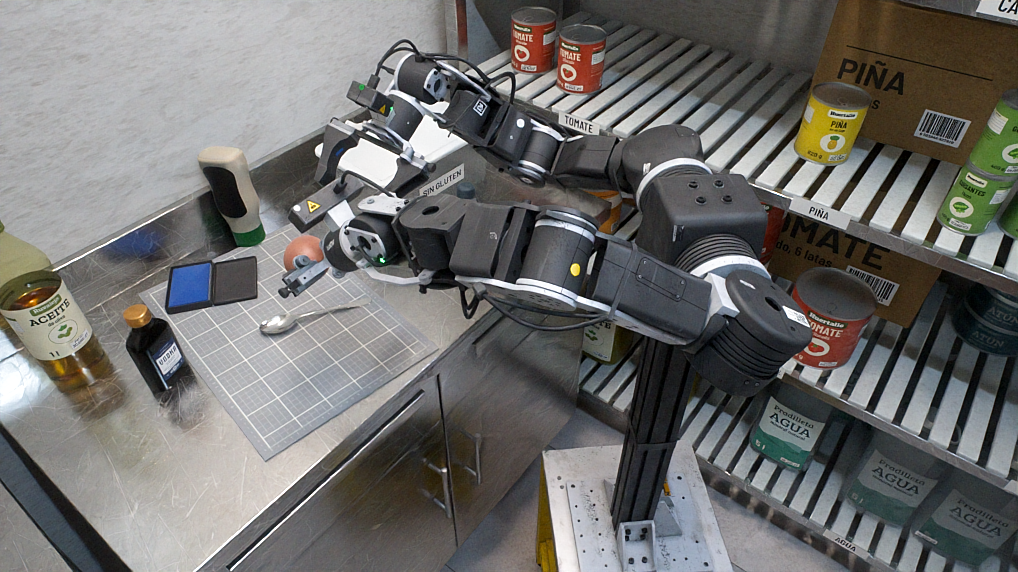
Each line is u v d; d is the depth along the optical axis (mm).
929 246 1078
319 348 1051
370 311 1113
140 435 933
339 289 1152
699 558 1211
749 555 1710
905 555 1527
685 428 1998
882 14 1175
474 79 939
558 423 1771
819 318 1311
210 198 1210
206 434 935
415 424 1139
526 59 1486
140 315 912
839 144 1203
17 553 807
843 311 1307
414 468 1206
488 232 616
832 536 1579
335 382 1001
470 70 1526
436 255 658
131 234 1117
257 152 1279
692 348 646
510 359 1345
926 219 1112
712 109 1392
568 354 1609
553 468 1359
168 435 933
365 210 690
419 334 1074
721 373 652
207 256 1220
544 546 1586
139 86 1050
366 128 894
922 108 1219
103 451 914
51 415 958
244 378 1006
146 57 1040
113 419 953
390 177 1184
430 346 1055
